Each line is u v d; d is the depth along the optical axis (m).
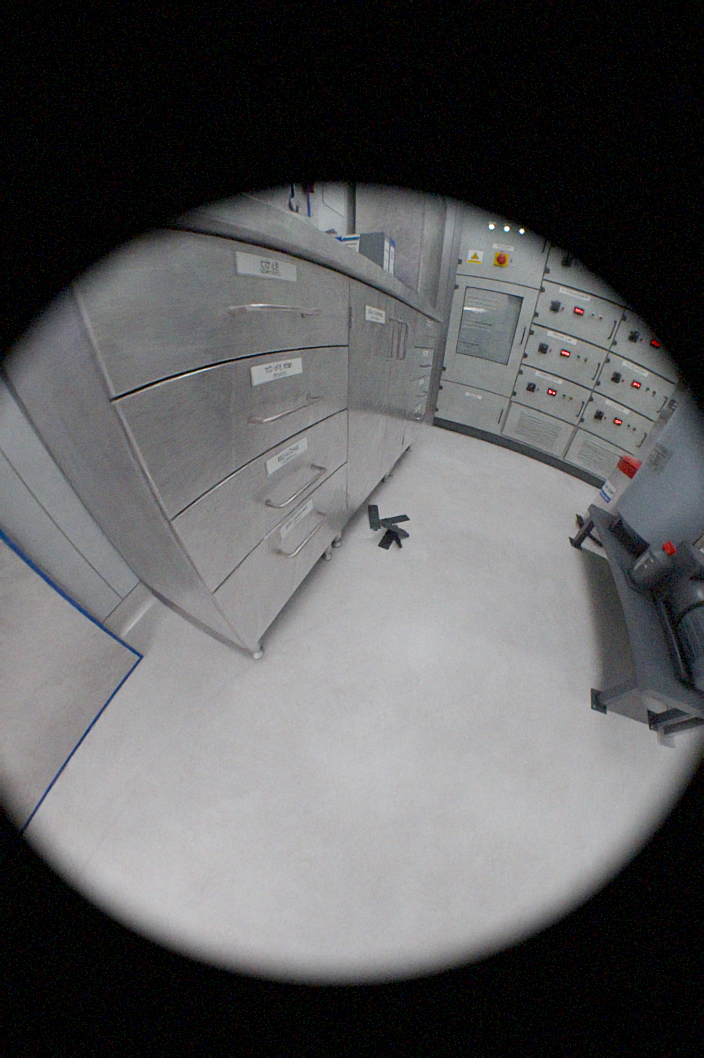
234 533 0.401
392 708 0.649
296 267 0.223
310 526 0.642
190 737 0.578
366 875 0.382
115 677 0.613
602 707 0.573
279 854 0.411
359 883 0.369
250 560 0.469
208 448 0.285
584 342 0.917
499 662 0.717
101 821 0.386
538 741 0.552
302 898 0.343
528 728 0.580
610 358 0.883
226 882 0.353
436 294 1.112
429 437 1.833
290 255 0.210
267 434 0.372
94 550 0.587
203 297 0.164
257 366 0.283
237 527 0.402
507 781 0.497
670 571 0.501
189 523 0.309
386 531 1.079
